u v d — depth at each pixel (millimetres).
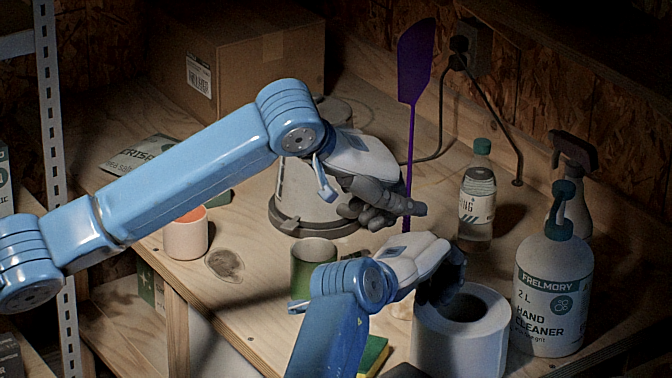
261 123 1905
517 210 2679
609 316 2381
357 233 2593
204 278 2452
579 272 2201
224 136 1912
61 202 2517
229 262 2497
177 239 2467
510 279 2473
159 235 2569
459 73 2886
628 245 2565
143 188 1927
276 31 2871
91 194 2690
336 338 1820
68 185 2953
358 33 3156
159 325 3034
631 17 2371
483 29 2736
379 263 1971
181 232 2458
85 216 1935
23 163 3067
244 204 2672
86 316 3054
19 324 3245
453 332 2150
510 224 2634
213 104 2878
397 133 2936
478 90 2715
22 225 1931
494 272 2492
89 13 3002
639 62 2212
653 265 2523
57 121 2439
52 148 2456
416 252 2030
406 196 2099
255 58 2867
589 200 2623
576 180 2347
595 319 2373
